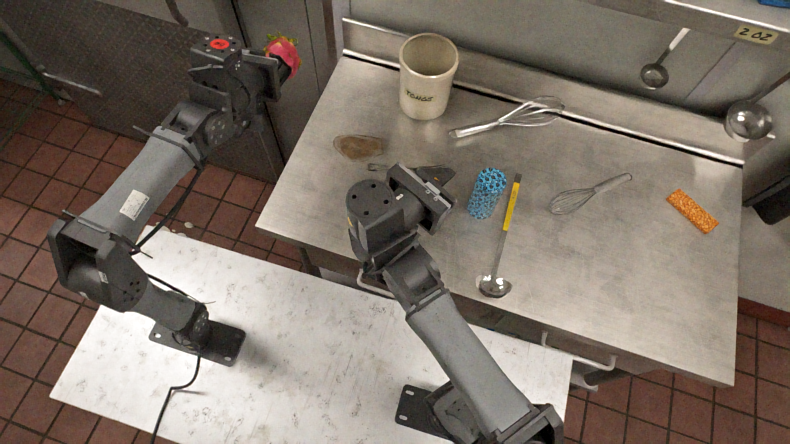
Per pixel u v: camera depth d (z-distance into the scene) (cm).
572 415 178.6
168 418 92.7
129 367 96.4
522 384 96.7
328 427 92.6
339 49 139.4
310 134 122.1
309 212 113.0
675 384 183.9
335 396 95.0
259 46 150.5
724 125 109.3
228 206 211.2
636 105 117.0
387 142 121.6
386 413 93.9
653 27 102.0
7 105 230.9
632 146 122.6
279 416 93.3
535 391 96.2
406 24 123.4
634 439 175.6
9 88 235.1
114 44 159.8
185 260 106.0
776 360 188.5
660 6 69.0
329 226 111.6
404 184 66.8
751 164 125.9
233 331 98.8
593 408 179.7
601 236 112.0
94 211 60.1
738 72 104.5
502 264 108.7
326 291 103.8
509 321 114.2
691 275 108.5
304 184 116.1
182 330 85.4
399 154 120.2
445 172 73.0
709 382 101.6
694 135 119.1
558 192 116.6
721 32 69.3
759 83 105.1
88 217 59.5
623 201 116.0
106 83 185.7
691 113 114.1
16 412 175.0
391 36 123.9
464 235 111.4
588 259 109.6
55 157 219.5
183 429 92.0
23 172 216.0
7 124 226.4
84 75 186.0
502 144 122.0
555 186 117.3
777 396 182.9
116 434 172.7
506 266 108.5
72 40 166.5
